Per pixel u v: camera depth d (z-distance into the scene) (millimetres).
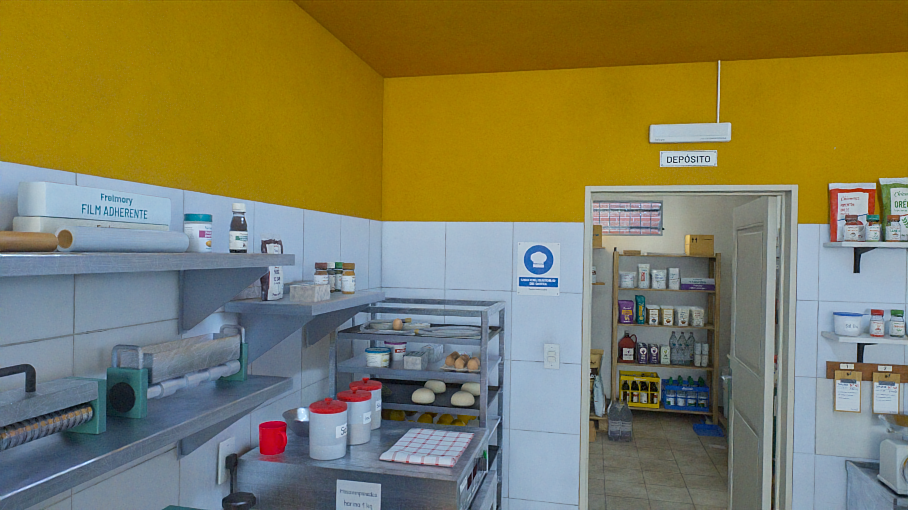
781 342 2678
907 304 2492
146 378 1162
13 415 895
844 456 2545
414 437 1948
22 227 1049
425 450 1823
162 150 1471
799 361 2582
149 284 1428
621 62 2695
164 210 1344
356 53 2635
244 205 1504
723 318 6520
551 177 2820
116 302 1330
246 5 1813
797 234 2587
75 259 891
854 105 2539
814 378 2569
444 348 2930
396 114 2989
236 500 1144
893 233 2352
